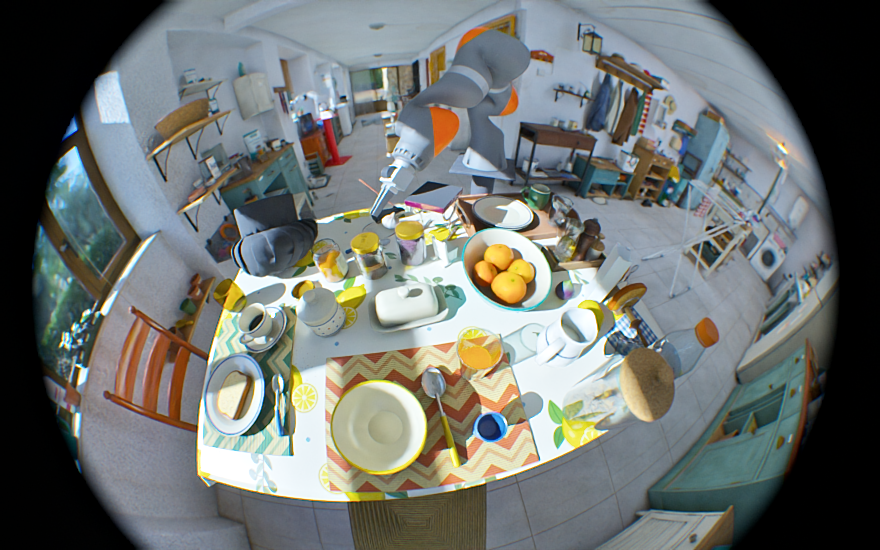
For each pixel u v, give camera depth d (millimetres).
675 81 1109
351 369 415
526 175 2126
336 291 546
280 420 328
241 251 471
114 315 350
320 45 2194
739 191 1711
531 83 1545
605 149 2204
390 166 508
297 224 556
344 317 482
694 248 1628
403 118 472
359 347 450
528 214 695
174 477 361
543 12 868
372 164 3069
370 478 286
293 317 492
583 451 822
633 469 684
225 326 469
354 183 2642
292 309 507
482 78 431
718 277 1544
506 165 1056
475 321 486
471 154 1024
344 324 486
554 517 620
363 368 417
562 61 1311
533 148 1857
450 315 498
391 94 3291
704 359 987
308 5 727
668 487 466
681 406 830
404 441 318
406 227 530
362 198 2354
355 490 269
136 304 506
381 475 290
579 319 361
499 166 1038
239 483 235
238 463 264
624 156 1954
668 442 714
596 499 633
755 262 1623
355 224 729
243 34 635
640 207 2418
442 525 408
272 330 460
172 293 785
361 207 2224
